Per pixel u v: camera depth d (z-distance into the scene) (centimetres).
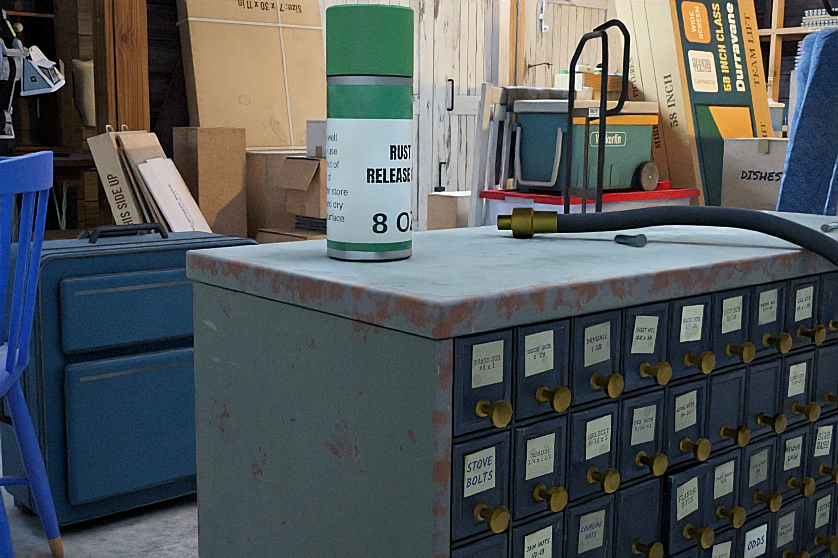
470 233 83.3
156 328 227.0
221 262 67.3
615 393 60.4
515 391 57.1
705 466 69.6
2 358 190.5
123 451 224.5
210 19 519.7
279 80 545.5
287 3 550.6
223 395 69.5
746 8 579.8
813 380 79.1
